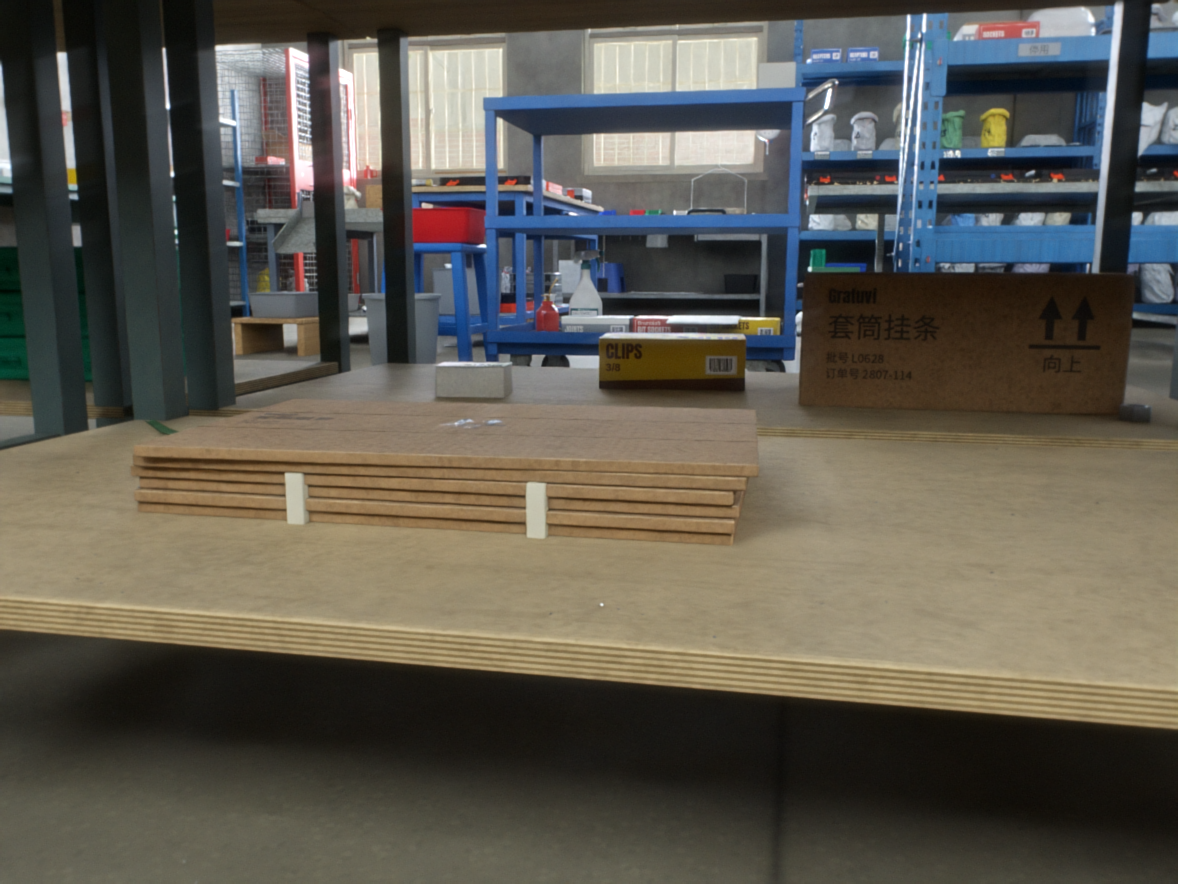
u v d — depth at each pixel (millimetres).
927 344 1184
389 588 528
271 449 645
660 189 7867
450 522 643
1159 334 6130
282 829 702
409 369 1663
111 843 684
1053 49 2568
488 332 3010
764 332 2884
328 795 747
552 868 657
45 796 745
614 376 1401
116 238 1197
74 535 630
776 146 7641
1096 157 6584
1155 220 6563
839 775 779
